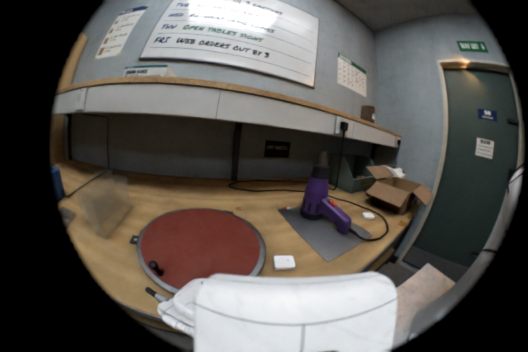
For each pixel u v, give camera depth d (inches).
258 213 17.10
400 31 35.25
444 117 27.02
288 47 30.02
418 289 4.45
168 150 22.09
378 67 49.79
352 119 26.21
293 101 19.70
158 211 11.32
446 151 28.34
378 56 48.79
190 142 24.16
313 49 33.34
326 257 10.01
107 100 7.40
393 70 43.45
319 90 36.50
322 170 16.54
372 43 47.94
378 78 50.55
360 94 45.23
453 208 21.90
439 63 24.64
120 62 12.14
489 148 11.55
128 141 17.13
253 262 8.01
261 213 17.22
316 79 35.59
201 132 24.99
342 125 23.78
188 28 18.48
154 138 20.32
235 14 22.34
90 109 5.49
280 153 33.64
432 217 28.56
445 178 27.58
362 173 37.43
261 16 25.21
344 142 43.73
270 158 32.69
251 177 31.14
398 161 43.02
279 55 29.38
